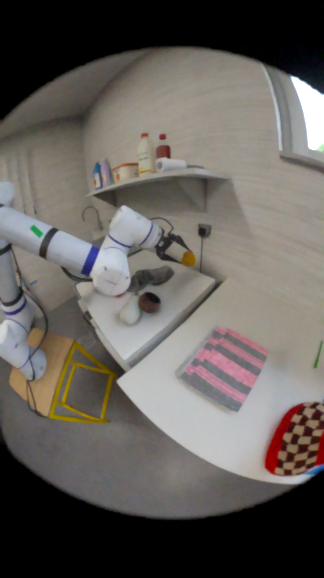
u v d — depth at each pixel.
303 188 0.284
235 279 0.703
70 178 1.152
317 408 0.116
